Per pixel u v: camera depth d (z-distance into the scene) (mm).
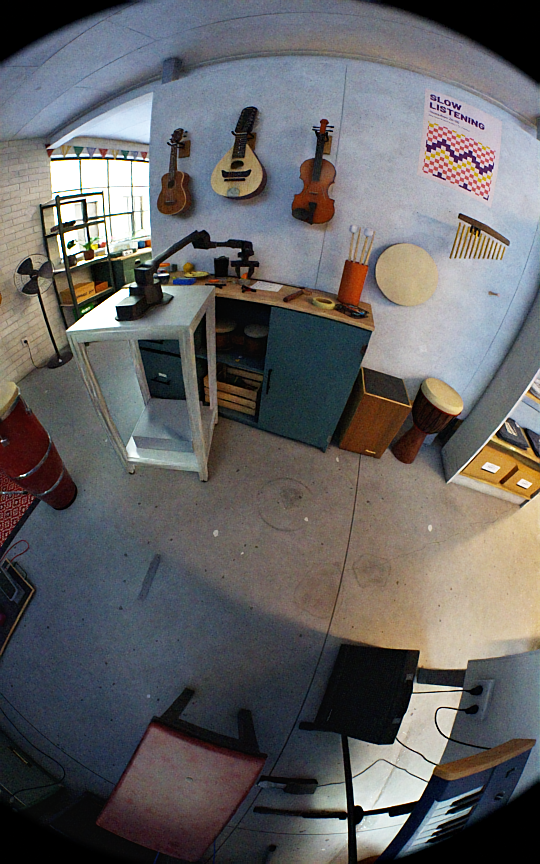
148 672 675
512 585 876
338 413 1298
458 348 1134
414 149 507
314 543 1163
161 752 234
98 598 862
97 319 747
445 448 1584
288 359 1185
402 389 1322
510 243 592
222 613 908
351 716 482
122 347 2340
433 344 1195
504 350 983
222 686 677
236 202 1017
